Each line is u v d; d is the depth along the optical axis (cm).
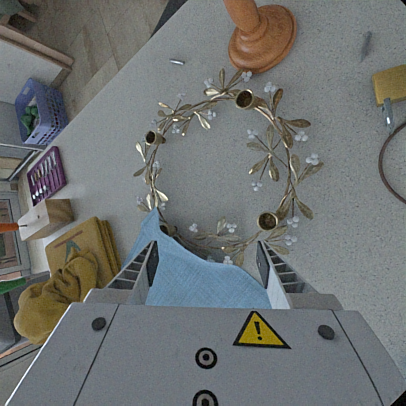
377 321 28.5
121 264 55.1
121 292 13.0
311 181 32.5
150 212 46.5
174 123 45.9
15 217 260.4
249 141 37.5
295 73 33.4
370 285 28.9
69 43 204.4
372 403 6.9
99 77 180.5
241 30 33.0
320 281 32.0
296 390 7.5
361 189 29.3
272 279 15.0
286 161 34.4
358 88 29.2
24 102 214.4
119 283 14.8
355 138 29.5
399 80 25.7
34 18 238.0
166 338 9.6
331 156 31.1
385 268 28.0
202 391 7.7
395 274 27.5
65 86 208.8
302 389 7.6
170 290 47.0
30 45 174.4
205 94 40.1
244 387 7.7
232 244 39.4
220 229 38.4
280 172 34.9
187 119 44.2
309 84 32.4
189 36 43.6
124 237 54.7
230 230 37.2
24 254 253.1
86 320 10.6
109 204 57.6
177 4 117.5
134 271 15.4
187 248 40.9
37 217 64.8
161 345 9.3
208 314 10.6
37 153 241.3
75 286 50.3
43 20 231.6
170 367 8.5
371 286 28.8
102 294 13.0
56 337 9.8
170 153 46.6
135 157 52.2
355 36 29.3
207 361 8.6
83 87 193.1
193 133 43.5
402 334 27.0
